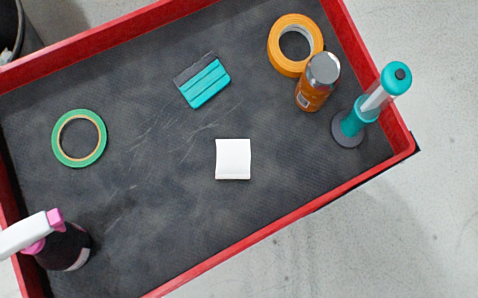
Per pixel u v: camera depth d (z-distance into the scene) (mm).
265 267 1529
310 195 818
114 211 784
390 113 815
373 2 1818
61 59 817
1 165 778
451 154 1682
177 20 884
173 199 797
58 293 745
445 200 1636
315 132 849
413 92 1733
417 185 1642
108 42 842
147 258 769
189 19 887
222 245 784
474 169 1674
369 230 1588
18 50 1166
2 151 795
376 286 1542
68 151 804
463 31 1816
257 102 855
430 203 1629
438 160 1672
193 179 808
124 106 832
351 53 873
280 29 870
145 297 694
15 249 541
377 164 842
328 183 826
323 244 1563
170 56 864
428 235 1600
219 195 805
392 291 1542
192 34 879
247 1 906
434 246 1592
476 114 1730
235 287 1505
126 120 826
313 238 1565
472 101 1743
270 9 906
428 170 1660
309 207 748
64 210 778
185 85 844
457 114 1724
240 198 806
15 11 1384
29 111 816
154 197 795
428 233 1601
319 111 860
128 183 798
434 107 1724
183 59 865
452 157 1679
